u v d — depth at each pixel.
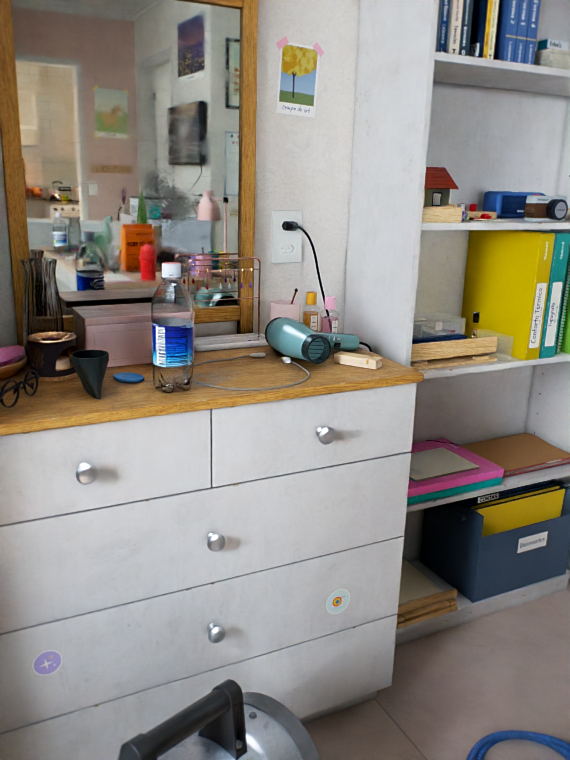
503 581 1.947
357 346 1.532
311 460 1.322
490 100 1.801
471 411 2.065
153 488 1.187
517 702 1.652
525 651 1.834
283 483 1.306
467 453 1.926
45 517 1.120
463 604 1.904
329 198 1.689
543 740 1.513
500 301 1.801
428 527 2.058
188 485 1.216
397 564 1.498
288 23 1.529
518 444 2.072
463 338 1.748
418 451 1.930
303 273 1.711
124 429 1.135
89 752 1.269
